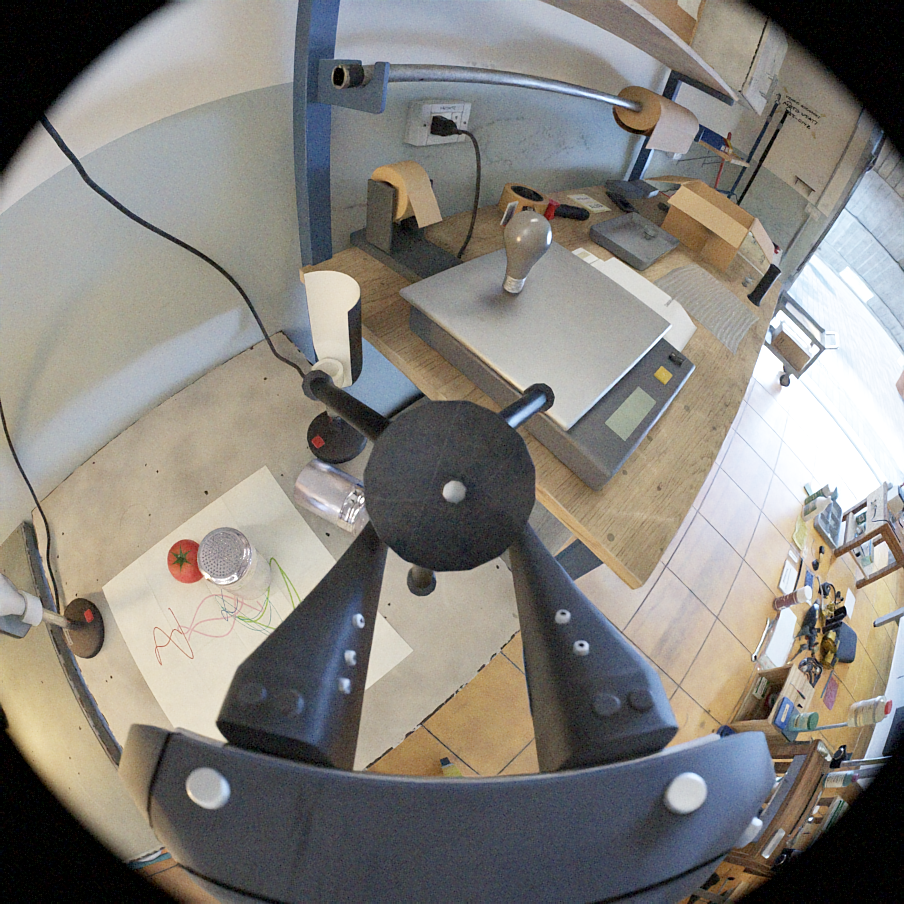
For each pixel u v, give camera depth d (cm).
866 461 204.0
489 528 9.5
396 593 48.5
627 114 64.3
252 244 51.2
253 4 19.2
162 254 40.1
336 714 5.3
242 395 60.1
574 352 43.8
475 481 9.5
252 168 41.1
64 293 30.4
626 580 39.9
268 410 59.4
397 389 118.8
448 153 63.8
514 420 18.4
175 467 51.5
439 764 92.4
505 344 42.6
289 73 32.2
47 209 20.8
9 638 27.8
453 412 9.3
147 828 21.8
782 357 204.3
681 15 51.5
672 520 42.7
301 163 42.3
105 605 38.2
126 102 19.6
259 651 5.7
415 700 41.7
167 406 56.5
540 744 6.0
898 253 128.5
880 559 156.1
